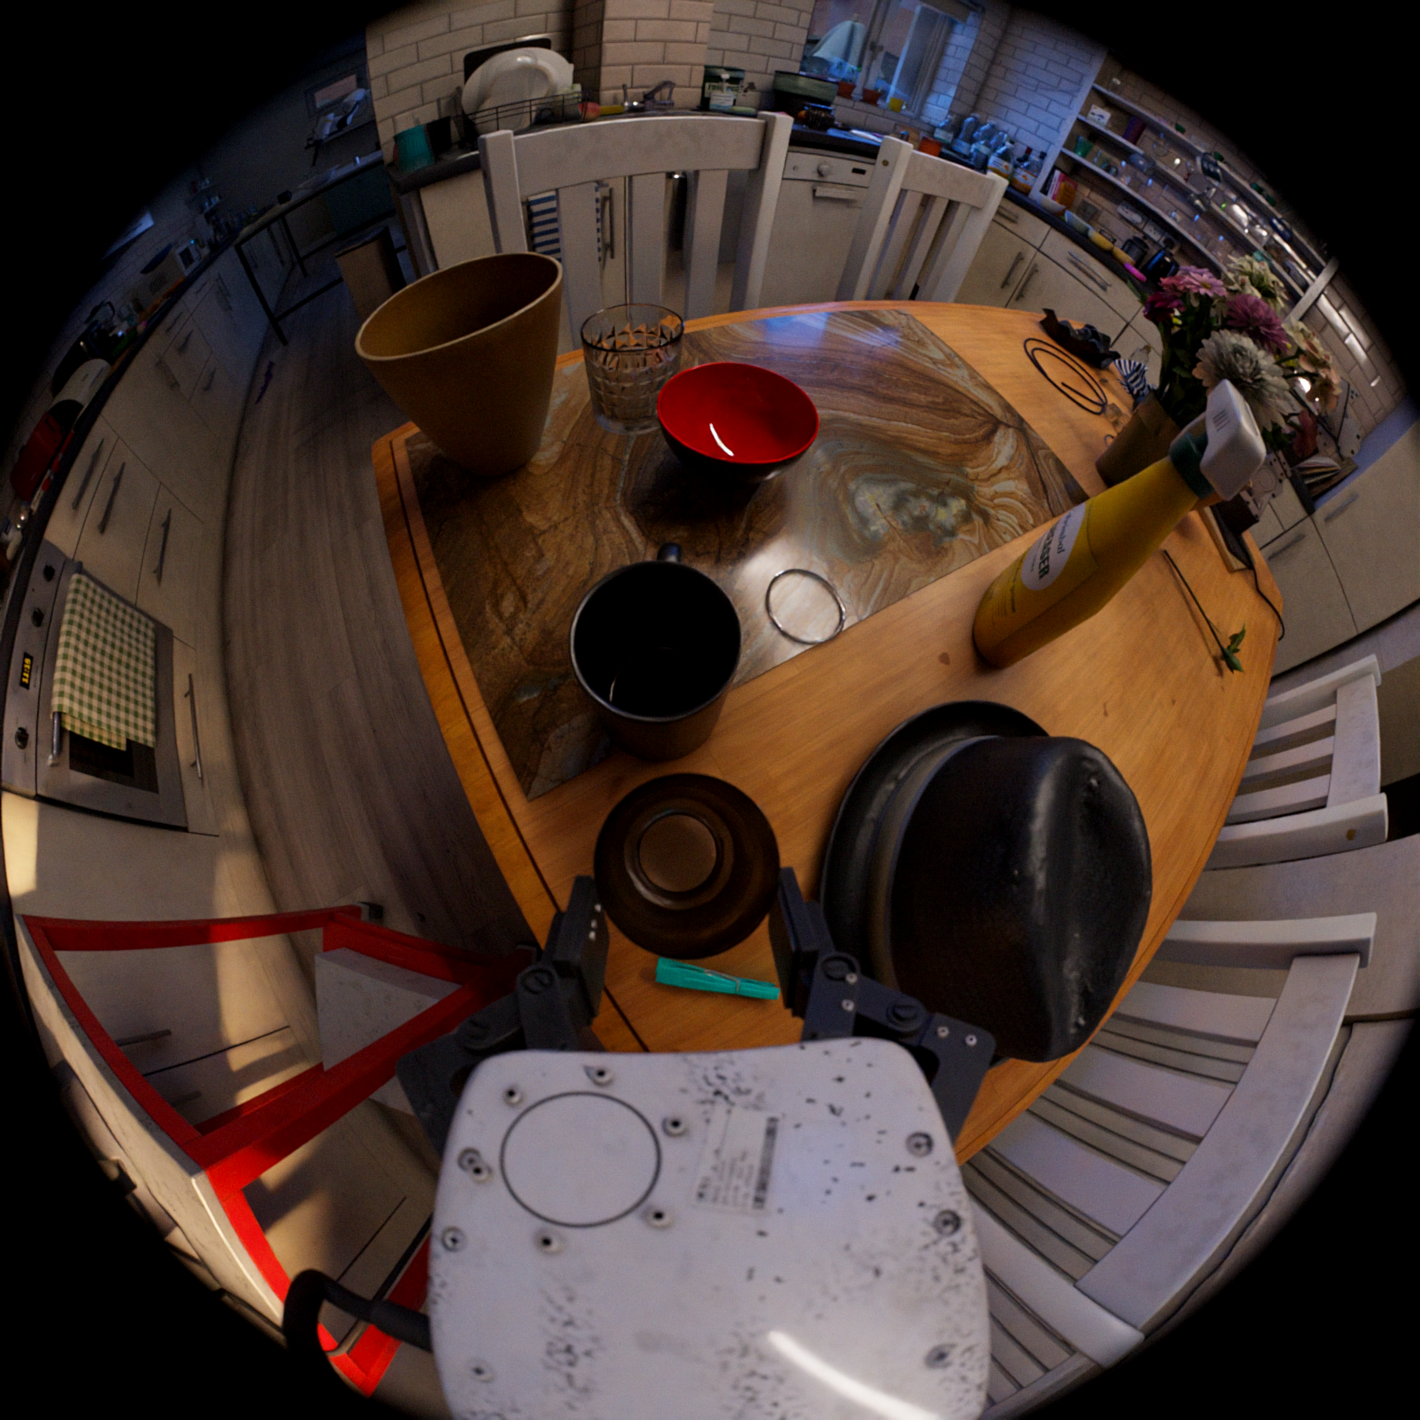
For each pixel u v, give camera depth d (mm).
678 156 317
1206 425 126
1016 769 218
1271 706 418
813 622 334
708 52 476
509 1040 95
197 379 784
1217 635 417
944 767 280
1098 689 355
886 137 330
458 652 304
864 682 328
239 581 1040
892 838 276
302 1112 162
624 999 257
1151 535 183
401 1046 328
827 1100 69
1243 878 616
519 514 336
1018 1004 176
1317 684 313
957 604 356
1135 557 196
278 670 990
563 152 256
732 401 348
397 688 1024
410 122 373
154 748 546
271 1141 116
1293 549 732
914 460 395
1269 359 120
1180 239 544
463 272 225
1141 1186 118
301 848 882
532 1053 80
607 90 500
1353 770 173
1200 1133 114
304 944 815
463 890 924
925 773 289
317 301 1565
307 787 925
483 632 308
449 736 293
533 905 270
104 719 356
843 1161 56
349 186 1420
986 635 328
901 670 334
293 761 935
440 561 319
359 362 1353
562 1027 94
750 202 432
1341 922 106
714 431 355
